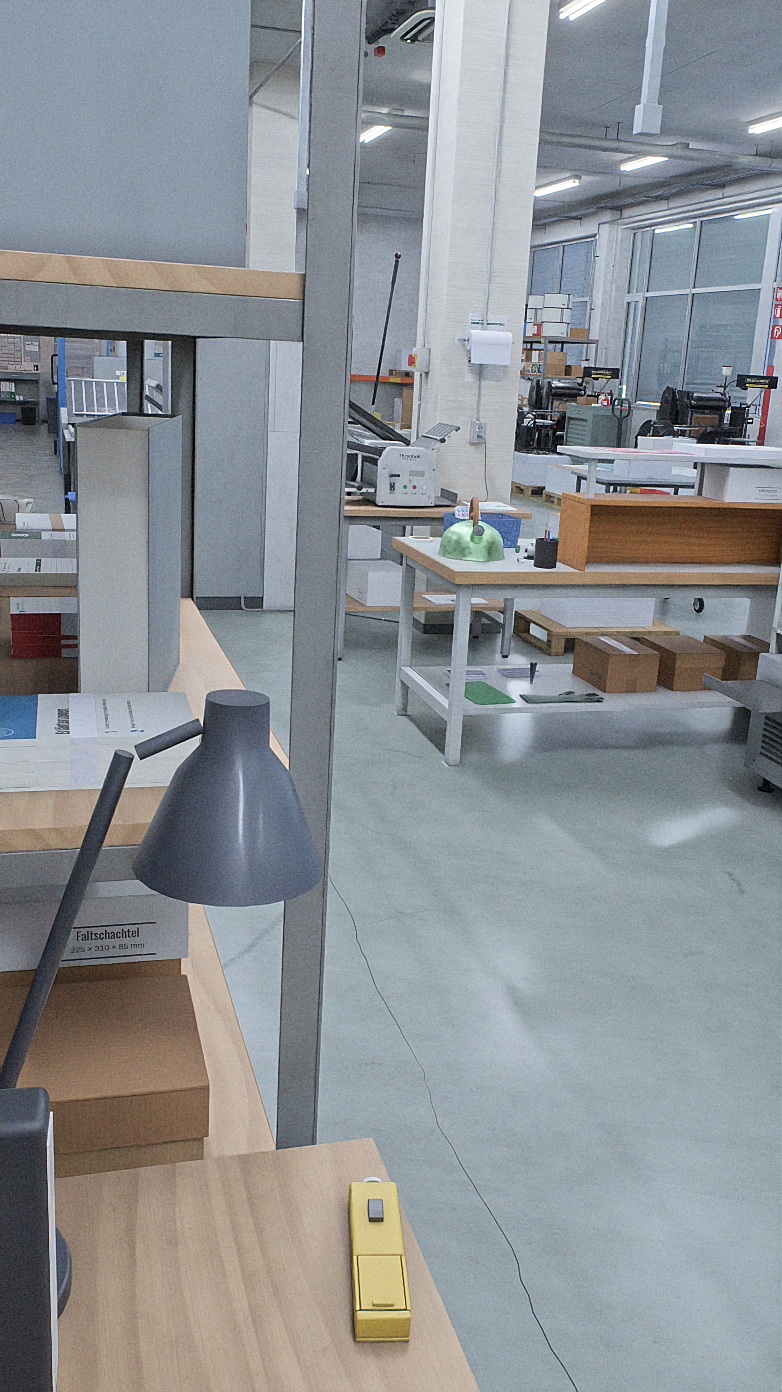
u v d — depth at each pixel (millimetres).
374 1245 937
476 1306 1907
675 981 2967
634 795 4262
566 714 5218
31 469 13916
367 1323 867
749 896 3480
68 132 933
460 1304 1909
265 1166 1055
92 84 929
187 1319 884
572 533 4402
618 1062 2605
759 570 4603
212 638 1721
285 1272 935
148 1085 1179
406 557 4895
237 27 945
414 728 4897
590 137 12924
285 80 11286
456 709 4394
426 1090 2466
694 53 10067
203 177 968
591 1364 1808
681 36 9586
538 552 4361
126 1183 1024
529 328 17241
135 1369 838
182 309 935
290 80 11298
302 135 7361
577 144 12929
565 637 6257
